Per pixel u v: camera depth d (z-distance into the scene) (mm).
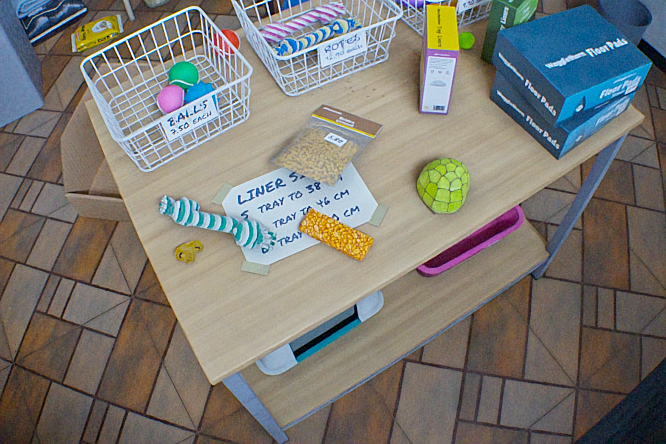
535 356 1558
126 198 952
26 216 1878
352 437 1456
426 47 914
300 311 831
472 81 1082
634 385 1484
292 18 1195
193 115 926
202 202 942
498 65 981
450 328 1619
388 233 899
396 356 1407
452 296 1491
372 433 1460
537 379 1520
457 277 1521
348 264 872
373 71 1101
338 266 870
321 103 1057
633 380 1493
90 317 1659
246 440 1455
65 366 1568
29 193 1935
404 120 1028
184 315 831
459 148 989
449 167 883
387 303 1487
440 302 1483
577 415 1452
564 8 2447
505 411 1475
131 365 1574
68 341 1614
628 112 1036
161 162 993
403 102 1053
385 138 1006
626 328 1586
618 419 1428
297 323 821
